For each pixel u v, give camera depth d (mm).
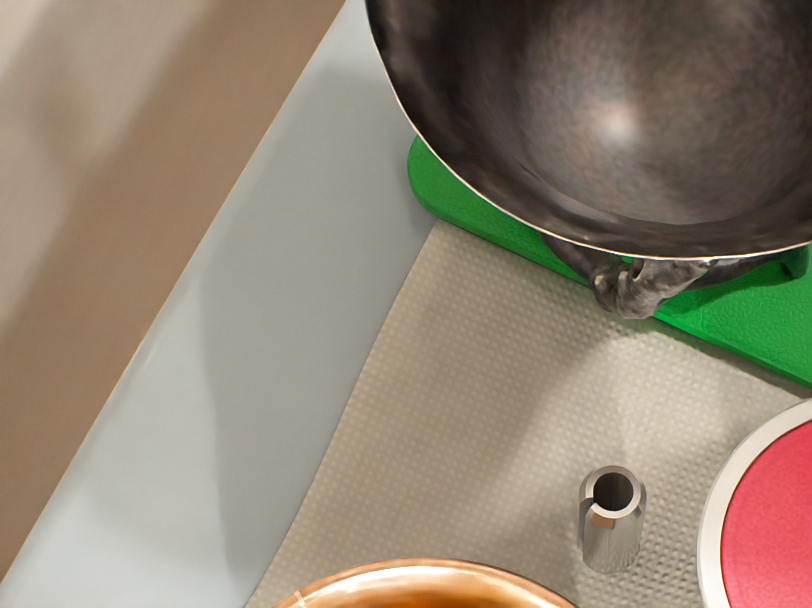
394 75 305
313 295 377
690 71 362
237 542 362
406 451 366
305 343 374
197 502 365
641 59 362
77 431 575
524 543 361
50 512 366
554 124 354
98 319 554
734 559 304
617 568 354
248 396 371
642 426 367
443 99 311
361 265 378
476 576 301
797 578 303
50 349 533
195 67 540
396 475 365
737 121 359
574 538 361
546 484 364
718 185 355
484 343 372
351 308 376
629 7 358
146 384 372
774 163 350
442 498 363
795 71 351
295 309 376
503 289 376
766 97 356
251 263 379
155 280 581
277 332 375
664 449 366
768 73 356
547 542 361
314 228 381
